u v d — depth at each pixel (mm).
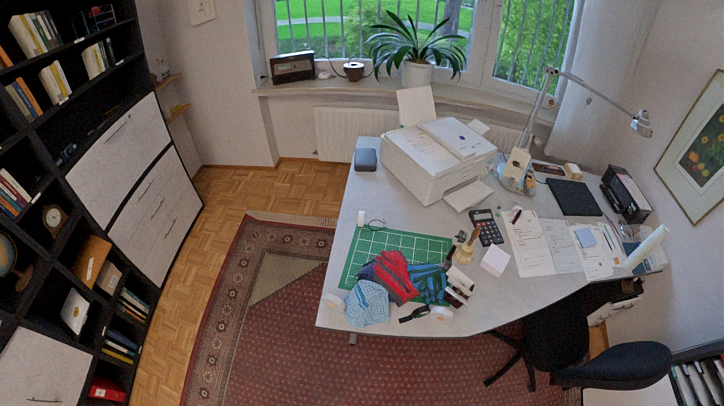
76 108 706
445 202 1041
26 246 435
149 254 1315
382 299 717
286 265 1672
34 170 479
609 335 1034
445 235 927
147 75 1058
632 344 434
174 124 1849
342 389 1131
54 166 497
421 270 762
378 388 1135
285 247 1770
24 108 291
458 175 987
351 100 1931
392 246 894
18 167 380
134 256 1159
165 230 1499
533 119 935
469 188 1060
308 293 1538
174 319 1314
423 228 951
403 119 1115
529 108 1638
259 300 1486
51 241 535
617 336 939
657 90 656
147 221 1300
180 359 1125
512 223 952
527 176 1107
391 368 1217
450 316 647
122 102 1044
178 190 1631
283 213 1997
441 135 1029
